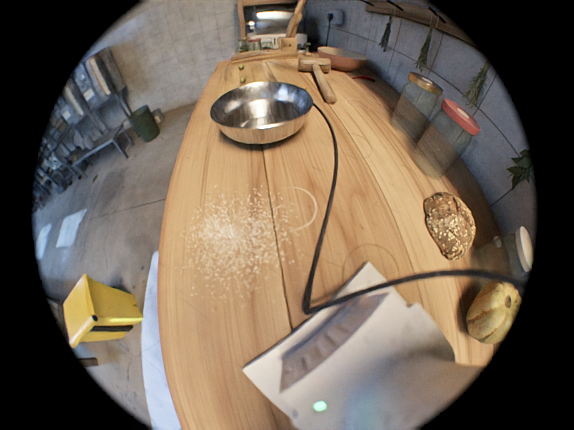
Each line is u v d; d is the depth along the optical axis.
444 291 0.165
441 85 0.285
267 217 0.226
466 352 0.110
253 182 0.254
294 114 0.307
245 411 0.110
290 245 0.208
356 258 0.198
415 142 0.312
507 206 0.180
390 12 0.255
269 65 0.448
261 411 0.111
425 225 0.215
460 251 0.169
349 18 0.509
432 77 0.302
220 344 0.152
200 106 0.386
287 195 0.242
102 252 1.027
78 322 0.361
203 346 0.149
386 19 0.328
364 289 0.125
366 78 0.457
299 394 0.071
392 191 0.245
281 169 0.265
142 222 1.176
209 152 0.290
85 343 0.576
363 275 0.178
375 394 0.058
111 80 1.015
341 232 0.215
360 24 0.470
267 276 0.191
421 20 0.200
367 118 0.344
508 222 0.179
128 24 0.704
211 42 1.406
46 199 1.445
